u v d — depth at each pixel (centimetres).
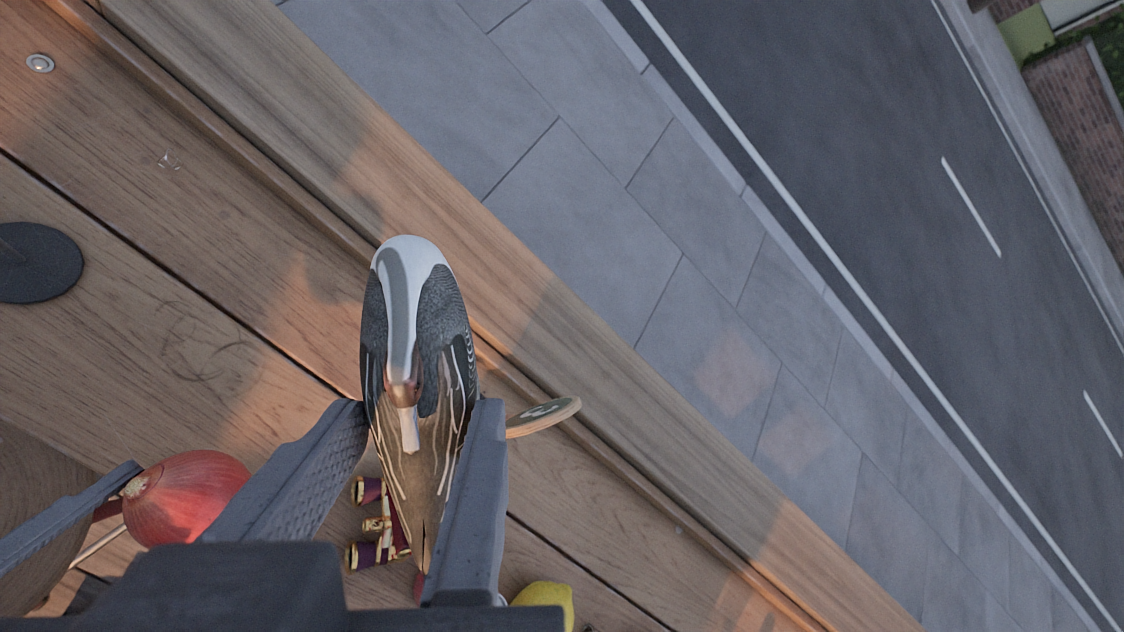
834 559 84.4
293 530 14.0
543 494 61.6
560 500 62.7
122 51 44.4
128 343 42.5
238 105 47.0
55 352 39.8
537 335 60.4
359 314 53.8
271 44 50.0
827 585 81.8
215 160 49.2
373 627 8.8
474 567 11.4
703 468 71.4
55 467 57.2
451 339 18.6
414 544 18.0
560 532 61.7
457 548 11.9
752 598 78.1
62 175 42.4
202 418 44.2
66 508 29.0
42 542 28.1
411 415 16.8
